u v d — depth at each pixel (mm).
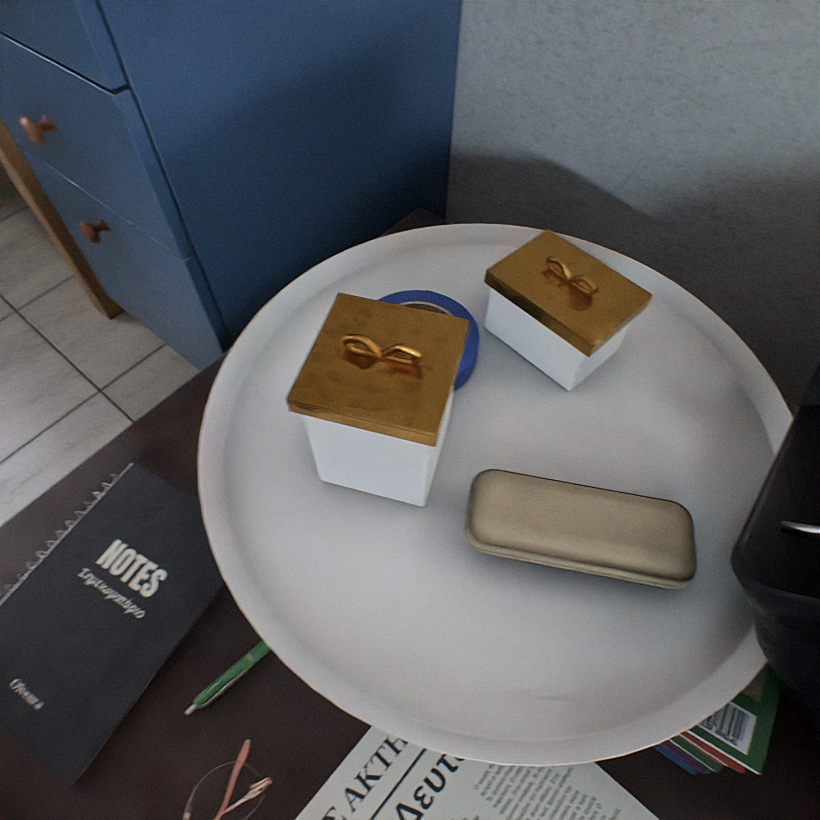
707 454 439
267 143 652
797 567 335
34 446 979
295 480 421
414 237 568
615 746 312
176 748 386
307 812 361
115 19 450
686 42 641
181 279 702
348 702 324
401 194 936
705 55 637
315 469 426
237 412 456
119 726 392
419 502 401
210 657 421
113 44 465
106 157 596
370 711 323
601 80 736
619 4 660
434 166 969
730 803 370
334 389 323
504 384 476
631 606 370
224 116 586
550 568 385
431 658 350
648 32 660
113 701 391
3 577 452
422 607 368
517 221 997
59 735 378
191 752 384
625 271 551
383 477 382
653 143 747
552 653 353
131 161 557
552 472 428
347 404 317
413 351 323
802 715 321
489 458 434
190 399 559
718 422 457
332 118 713
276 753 385
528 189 935
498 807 364
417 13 726
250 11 541
